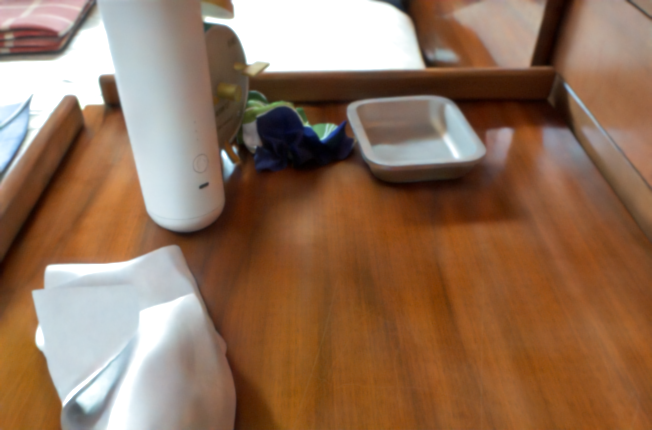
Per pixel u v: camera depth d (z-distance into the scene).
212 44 0.437
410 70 0.578
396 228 0.439
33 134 0.934
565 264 0.405
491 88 0.585
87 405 0.292
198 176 0.399
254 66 0.469
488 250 0.418
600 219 0.443
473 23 0.808
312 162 0.513
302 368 0.340
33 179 0.460
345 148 0.526
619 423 0.308
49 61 1.153
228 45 0.457
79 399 0.296
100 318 0.298
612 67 0.482
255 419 0.314
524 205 0.459
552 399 0.321
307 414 0.316
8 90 1.048
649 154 0.431
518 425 0.309
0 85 1.071
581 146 0.527
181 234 0.438
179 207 0.410
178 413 0.261
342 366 0.340
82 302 0.301
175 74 0.347
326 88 0.586
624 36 0.464
